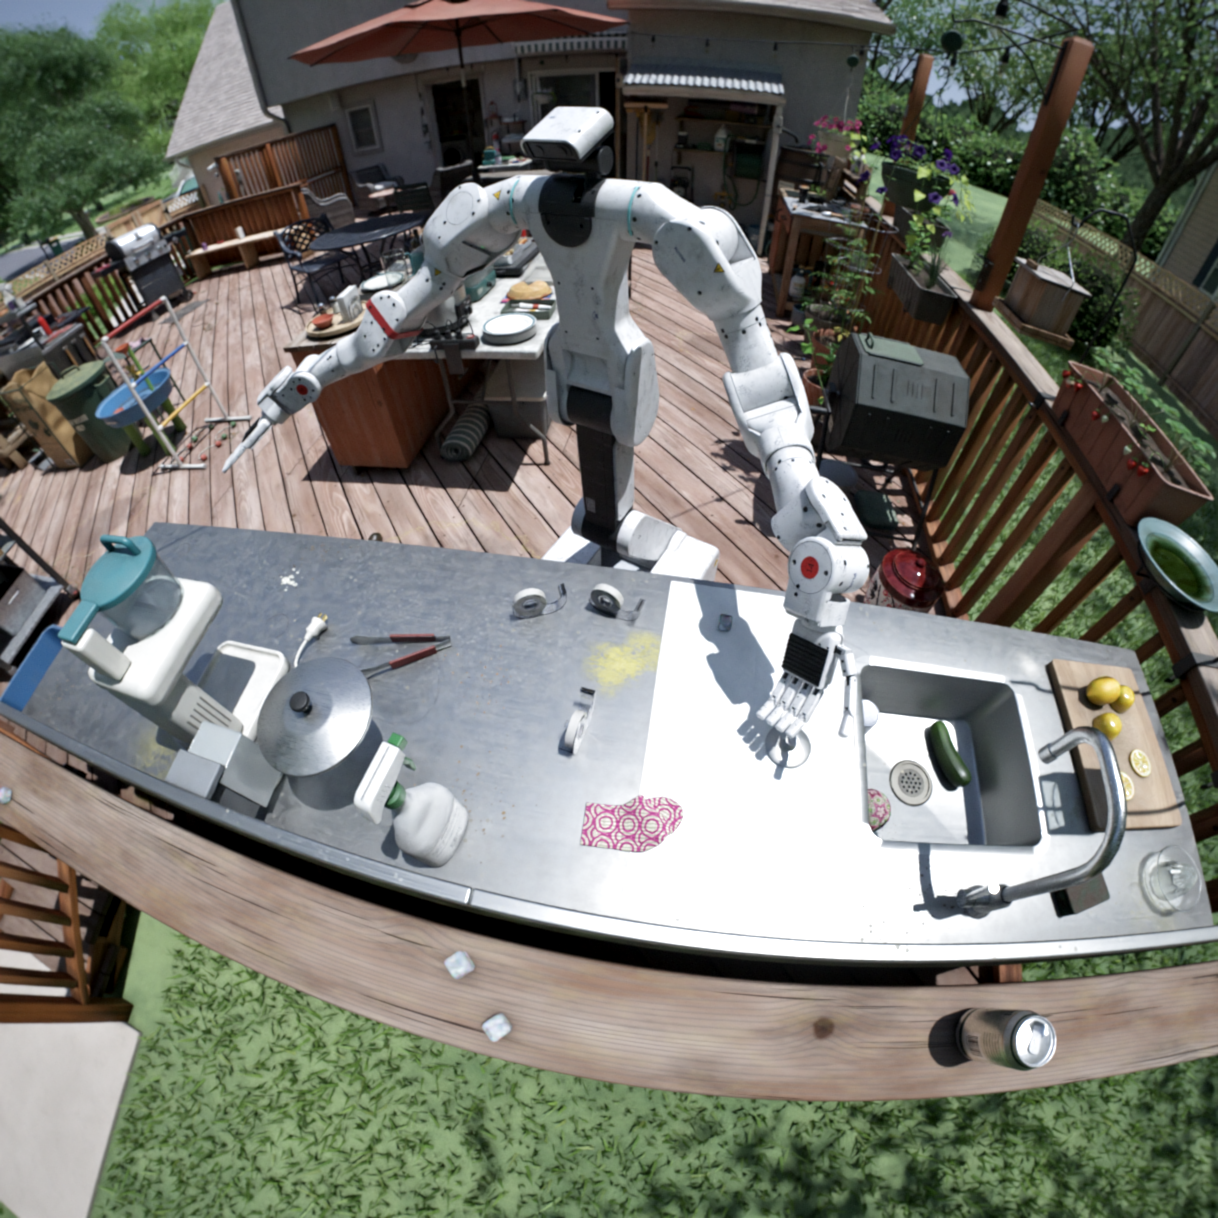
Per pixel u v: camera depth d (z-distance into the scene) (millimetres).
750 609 964
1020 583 1506
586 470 1277
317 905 557
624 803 758
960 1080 430
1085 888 611
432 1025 487
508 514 2401
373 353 934
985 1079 426
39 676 1268
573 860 708
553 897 677
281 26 4699
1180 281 4787
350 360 964
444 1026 487
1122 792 427
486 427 2724
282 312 4314
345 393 2158
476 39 3893
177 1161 1187
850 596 2131
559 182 697
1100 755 464
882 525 2349
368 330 907
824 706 848
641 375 1003
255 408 3138
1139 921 591
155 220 9133
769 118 4067
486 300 2250
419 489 2522
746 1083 454
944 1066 443
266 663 873
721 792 766
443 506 2442
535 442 2734
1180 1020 416
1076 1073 409
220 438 2914
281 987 1676
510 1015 499
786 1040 480
